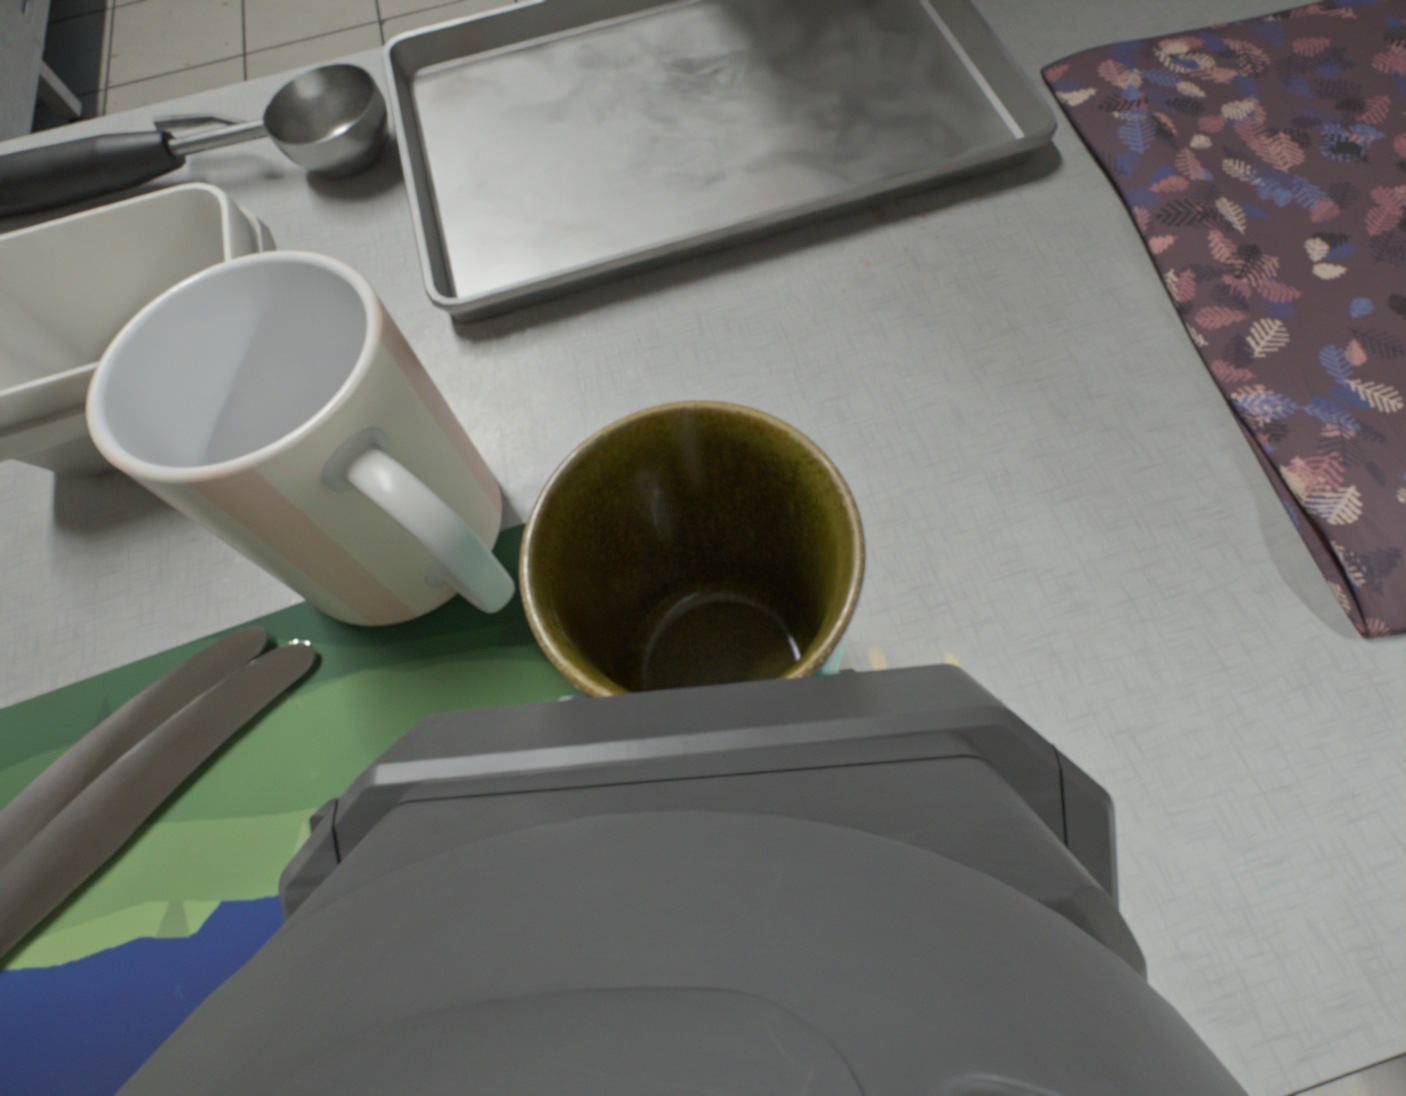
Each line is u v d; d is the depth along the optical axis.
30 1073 0.226
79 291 0.310
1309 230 0.322
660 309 0.335
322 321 0.246
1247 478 0.283
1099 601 0.268
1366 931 0.222
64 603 0.295
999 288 0.328
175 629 0.287
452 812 0.094
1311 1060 0.210
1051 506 0.284
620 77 0.398
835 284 0.335
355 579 0.241
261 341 0.247
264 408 0.262
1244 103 0.356
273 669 0.267
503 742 0.109
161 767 0.255
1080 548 0.276
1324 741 0.244
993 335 0.318
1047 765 0.104
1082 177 0.351
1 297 0.302
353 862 0.083
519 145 0.381
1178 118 0.352
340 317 0.243
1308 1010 0.215
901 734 0.103
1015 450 0.295
